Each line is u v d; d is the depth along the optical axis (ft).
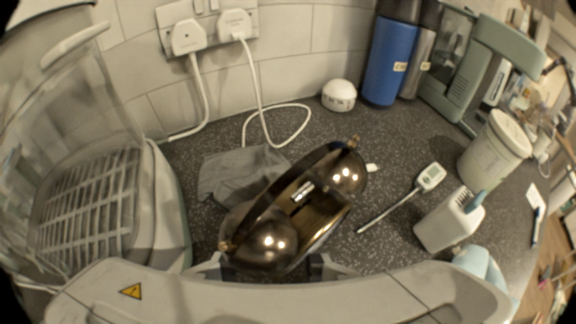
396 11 0.749
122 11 0.462
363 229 0.690
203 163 0.860
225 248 0.255
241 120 1.159
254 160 0.899
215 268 0.327
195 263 0.604
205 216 0.744
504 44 0.548
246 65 0.994
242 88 1.093
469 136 1.108
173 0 0.564
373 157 0.974
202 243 0.663
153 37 0.646
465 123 1.139
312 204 0.424
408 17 0.745
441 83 1.167
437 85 1.208
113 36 0.519
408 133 1.111
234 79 1.027
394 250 0.647
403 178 0.883
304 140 1.049
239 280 0.578
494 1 1.070
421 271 0.245
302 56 1.090
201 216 0.742
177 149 0.995
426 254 0.616
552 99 6.328
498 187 0.802
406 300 0.183
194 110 1.052
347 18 0.980
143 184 0.464
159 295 0.170
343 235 0.704
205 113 1.014
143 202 0.429
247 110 1.214
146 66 0.728
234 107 1.166
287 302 0.206
